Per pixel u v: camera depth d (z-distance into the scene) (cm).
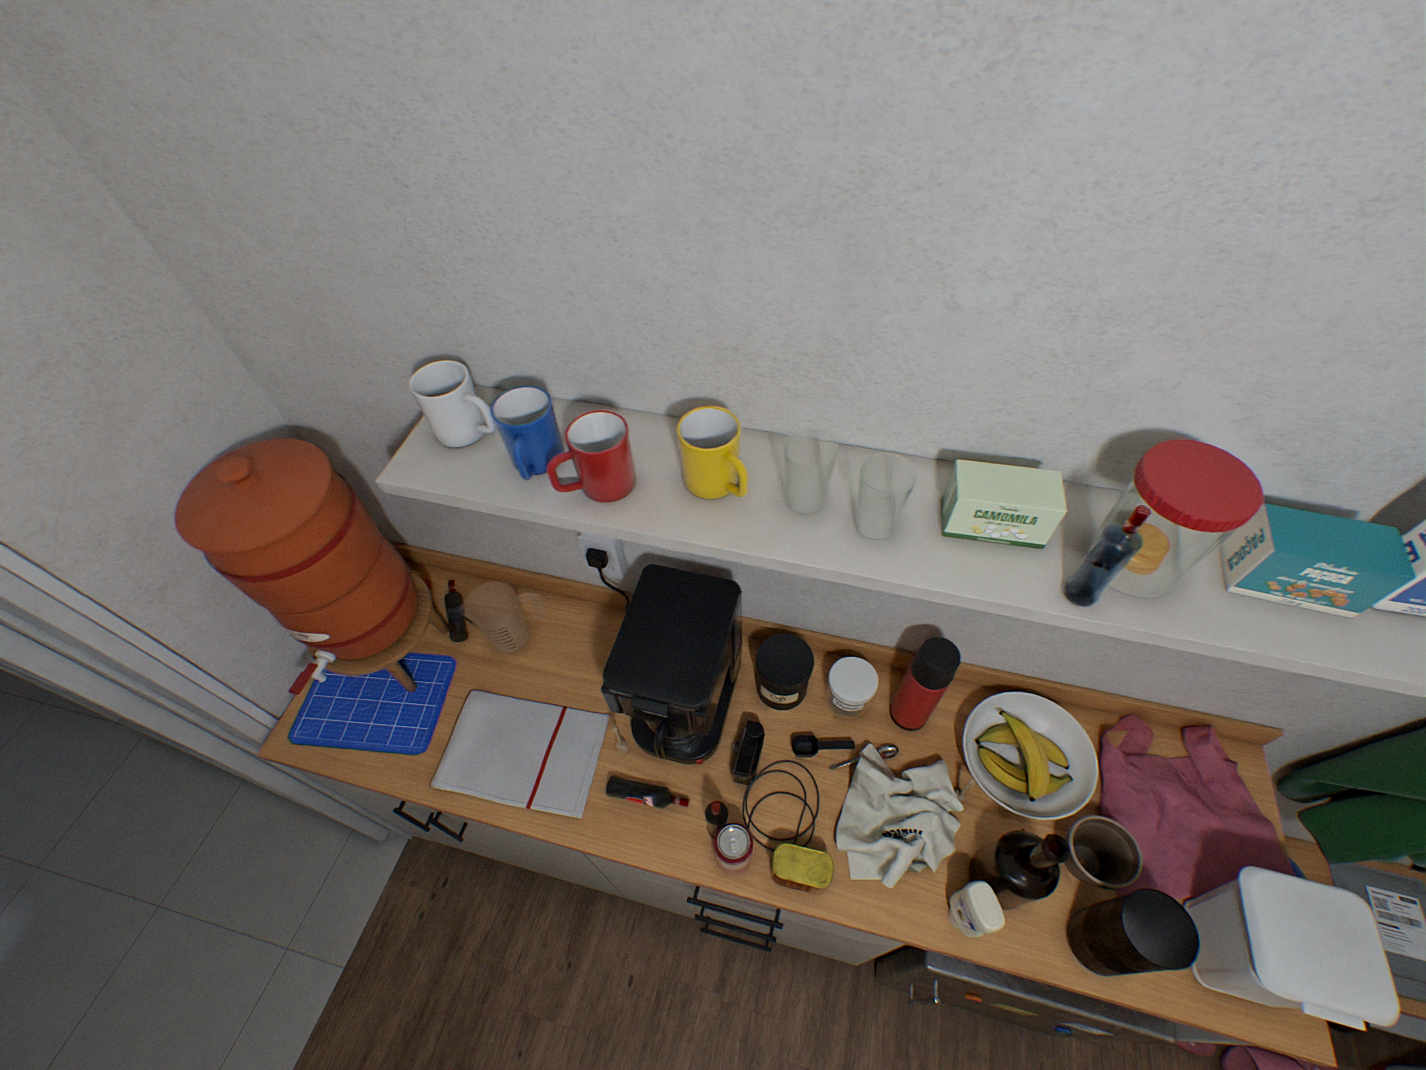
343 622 114.3
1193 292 65.1
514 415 90.7
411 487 91.3
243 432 117.7
